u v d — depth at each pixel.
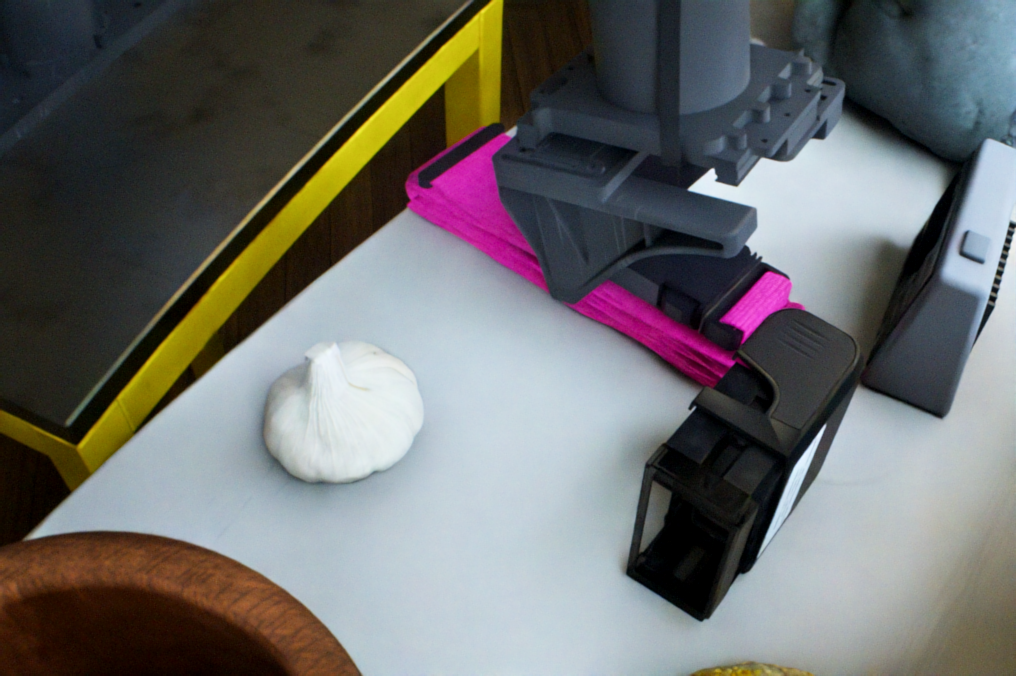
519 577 0.365
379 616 0.344
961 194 0.434
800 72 0.377
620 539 0.384
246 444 0.369
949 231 0.415
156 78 0.486
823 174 0.535
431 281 0.435
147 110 0.471
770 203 0.512
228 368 0.386
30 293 0.393
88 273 0.406
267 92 0.496
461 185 0.441
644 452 0.408
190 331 0.433
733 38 0.337
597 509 0.389
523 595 0.362
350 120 0.501
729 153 0.341
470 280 0.440
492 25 0.623
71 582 0.156
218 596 0.162
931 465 0.438
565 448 0.401
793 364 0.345
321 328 0.407
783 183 0.523
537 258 0.413
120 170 0.444
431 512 0.372
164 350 0.418
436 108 1.738
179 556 0.162
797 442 0.327
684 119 0.345
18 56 0.446
